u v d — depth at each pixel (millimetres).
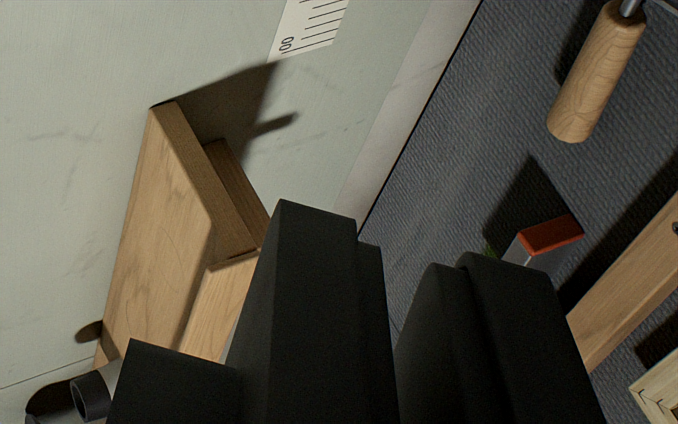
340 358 67
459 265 87
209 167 741
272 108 827
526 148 852
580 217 819
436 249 996
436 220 983
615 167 774
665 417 767
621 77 747
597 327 798
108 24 676
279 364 65
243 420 70
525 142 851
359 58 819
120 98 742
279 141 870
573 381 71
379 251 84
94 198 830
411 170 997
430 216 990
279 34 754
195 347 787
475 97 889
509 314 77
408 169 1001
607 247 803
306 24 757
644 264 741
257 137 852
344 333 70
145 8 678
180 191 752
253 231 794
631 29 691
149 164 790
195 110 789
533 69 821
